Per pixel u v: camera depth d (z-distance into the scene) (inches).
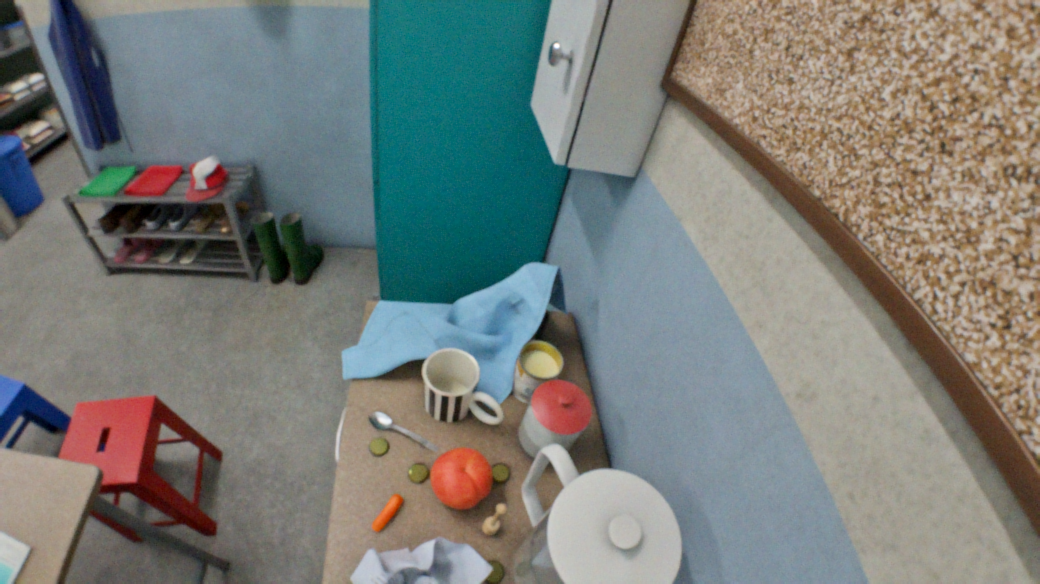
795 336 11.43
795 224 11.52
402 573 17.50
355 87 59.51
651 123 20.25
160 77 52.37
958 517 5.93
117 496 37.69
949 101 6.10
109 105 53.35
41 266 64.85
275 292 71.98
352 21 51.92
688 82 16.51
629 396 22.58
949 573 5.80
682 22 16.30
